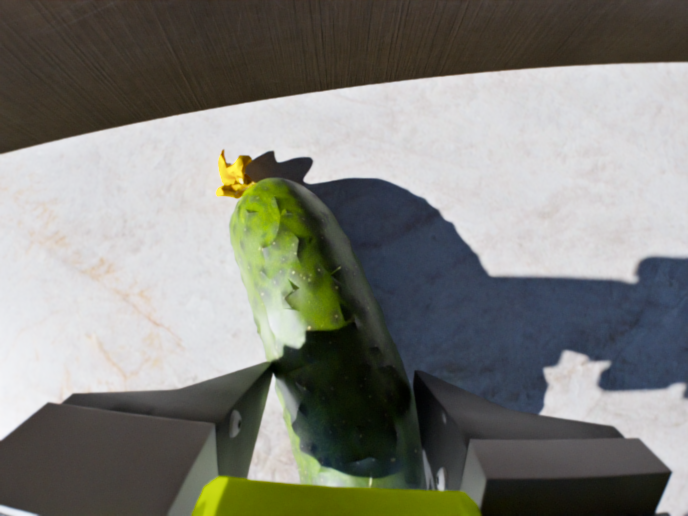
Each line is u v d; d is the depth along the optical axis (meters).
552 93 0.198
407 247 0.185
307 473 0.121
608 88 0.199
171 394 0.091
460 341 0.179
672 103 0.199
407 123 0.194
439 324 0.180
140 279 0.181
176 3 0.200
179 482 0.059
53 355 0.176
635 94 0.199
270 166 0.190
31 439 0.064
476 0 0.230
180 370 0.176
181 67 0.257
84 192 0.187
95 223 0.185
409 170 0.190
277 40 0.246
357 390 0.119
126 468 0.061
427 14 0.239
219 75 0.273
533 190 0.190
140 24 0.210
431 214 0.187
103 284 0.181
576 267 0.185
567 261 0.185
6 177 0.187
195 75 0.268
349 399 0.119
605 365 0.178
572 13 0.247
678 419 0.175
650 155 0.194
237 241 0.146
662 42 0.284
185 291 0.181
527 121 0.195
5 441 0.062
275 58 0.265
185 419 0.079
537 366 0.178
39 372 0.174
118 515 0.051
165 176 0.188
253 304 0.139
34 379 0.174
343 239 0.150
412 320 0.180
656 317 0.182
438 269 0.184
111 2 0.189
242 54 0.255
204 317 0.179
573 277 0.184
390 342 0.138
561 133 0.194
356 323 0.129
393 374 0.129
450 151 0.192
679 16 0.249
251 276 0.139
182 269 0.182
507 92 0.197
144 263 0.182
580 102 0.197
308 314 0.127
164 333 0.178
